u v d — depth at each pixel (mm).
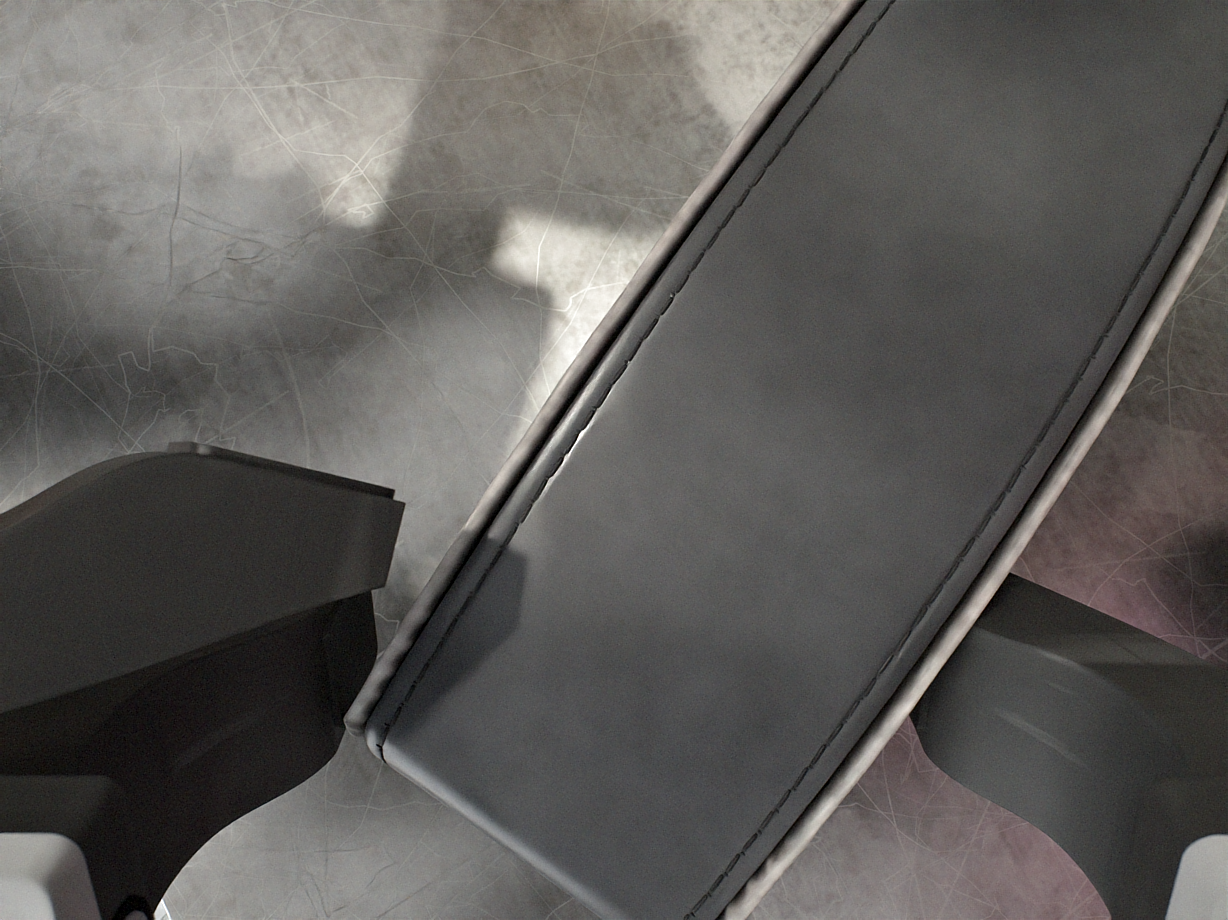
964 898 171
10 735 91
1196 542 183
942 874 172
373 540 90
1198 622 180
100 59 187
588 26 193
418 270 184
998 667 111
